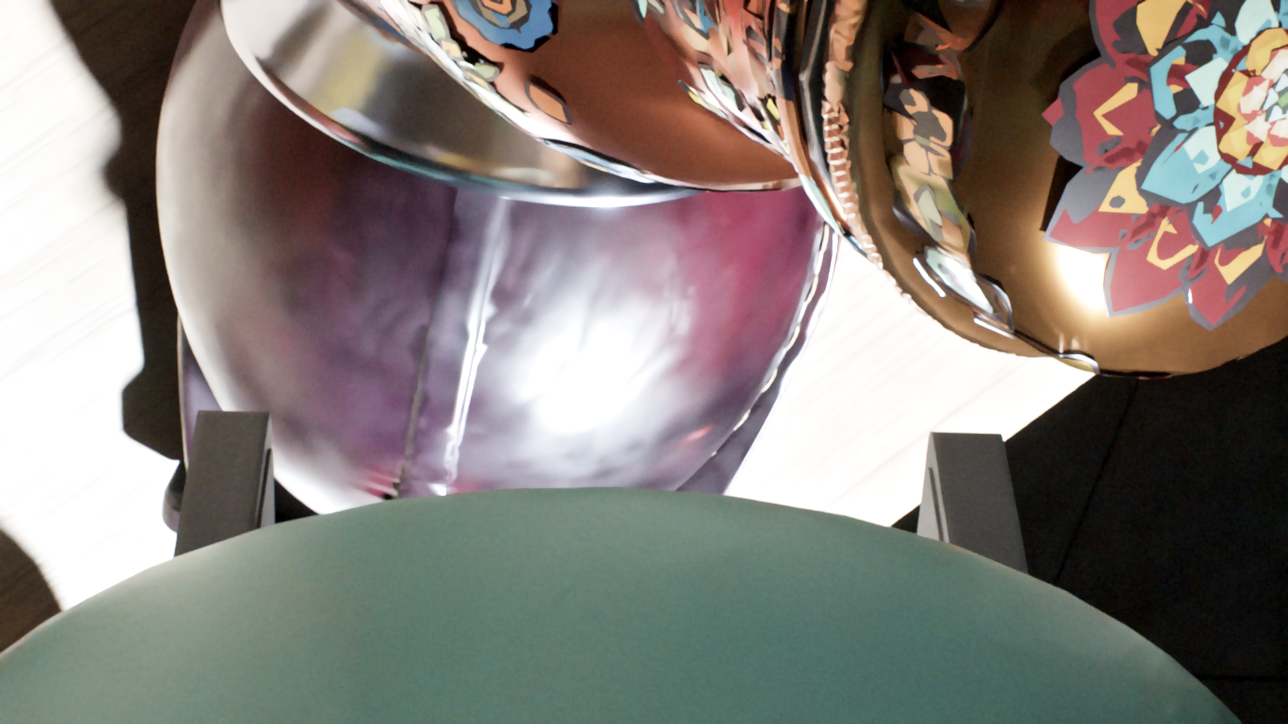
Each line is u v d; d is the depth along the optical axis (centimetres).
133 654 15.7
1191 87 24.4
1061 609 16.5
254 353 41.6
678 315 40.8
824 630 15.4
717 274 40.9
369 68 39.5
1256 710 210.6
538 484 42.2
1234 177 25.0
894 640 15.5
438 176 39.4
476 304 40.0
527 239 39.7
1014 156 24.3
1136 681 16.2
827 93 24.9
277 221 40.4
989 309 25.1
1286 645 209.2
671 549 15.9
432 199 39.5
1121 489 195.2
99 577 49.1
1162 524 198.3
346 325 40.5
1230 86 24.5
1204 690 16.8
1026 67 24.0
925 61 24.1
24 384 46.9
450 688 14.9
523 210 39.5
